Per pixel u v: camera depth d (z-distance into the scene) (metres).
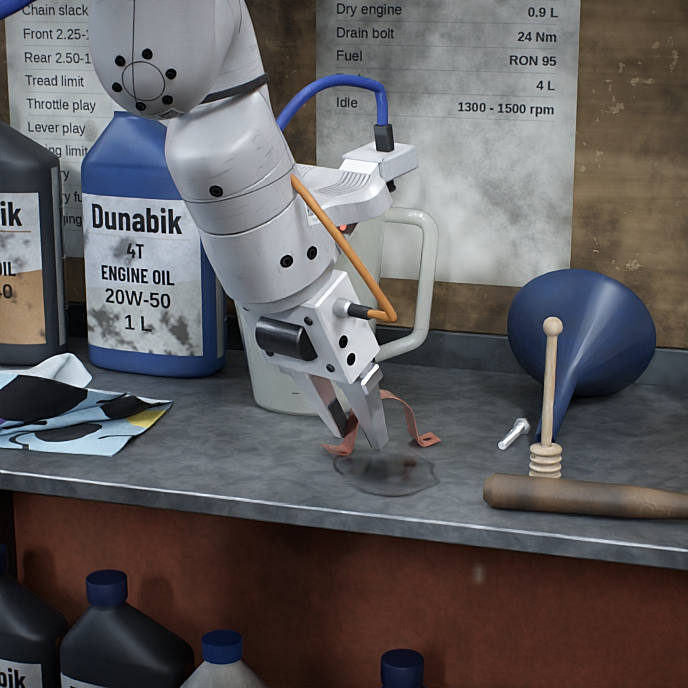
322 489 0.929
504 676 1.296
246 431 1.041
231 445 1.011
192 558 1.360
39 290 1.184
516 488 0.886
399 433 1.037
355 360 0.924
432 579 1.293
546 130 1.131
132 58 0.763
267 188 0.842
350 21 1.155
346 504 0.904
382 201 0.904
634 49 1.097
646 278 1.137
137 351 1.171
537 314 1.076
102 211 1.153
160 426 1.051
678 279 1.130
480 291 1.179
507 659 1.291
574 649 1.270
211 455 0.991
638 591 1.239
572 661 1.273
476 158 1.153
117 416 1.051
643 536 0.854
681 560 0.838
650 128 1.108
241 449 1.003
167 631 1.218
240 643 1.132
